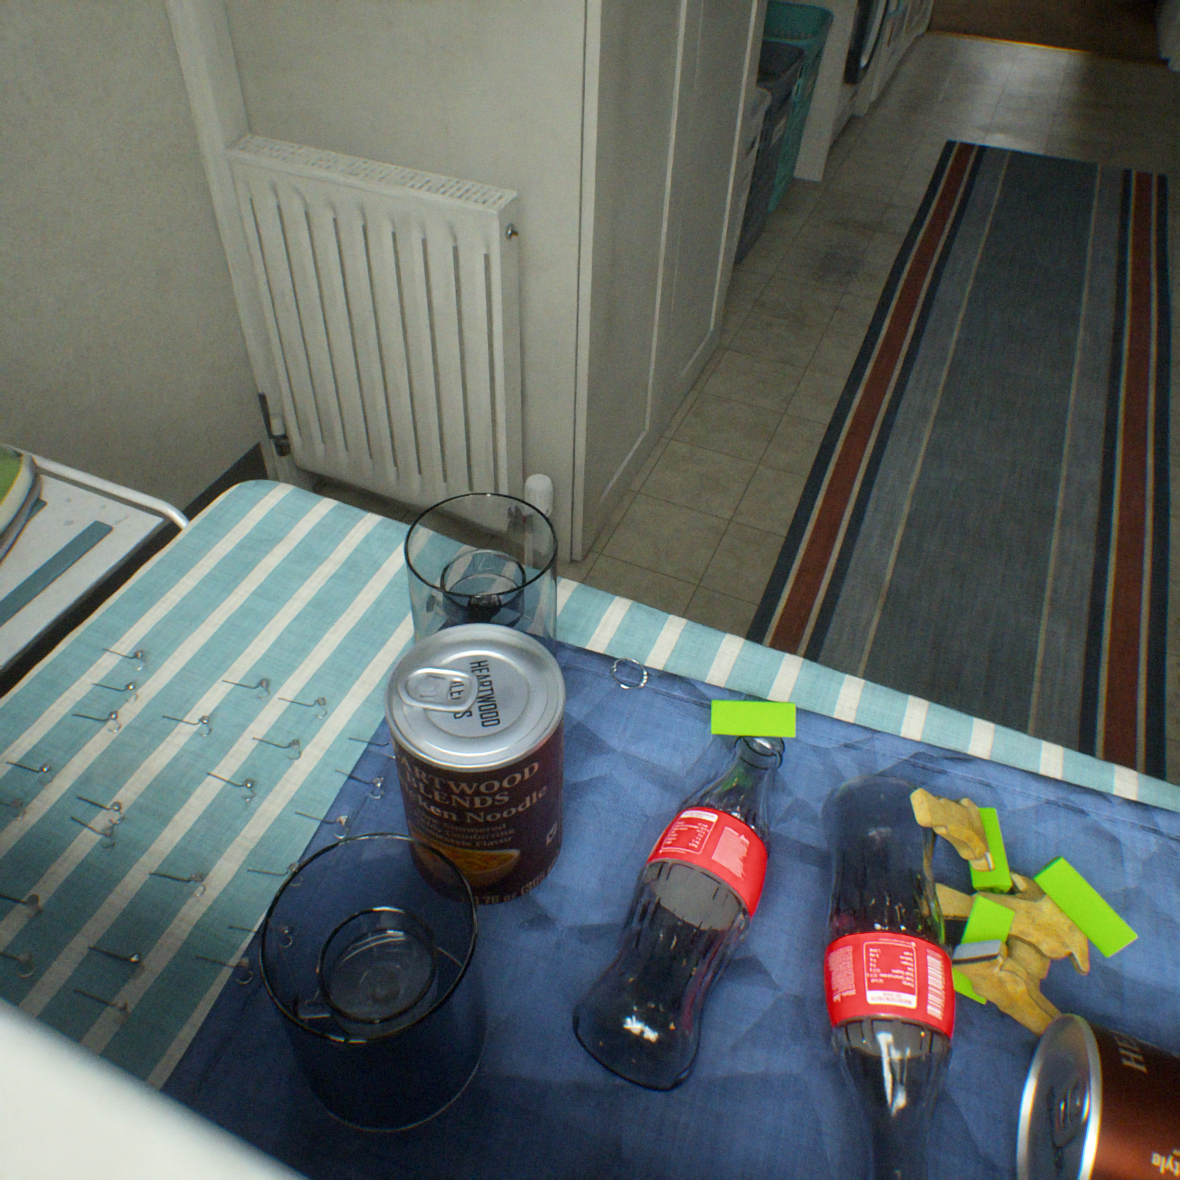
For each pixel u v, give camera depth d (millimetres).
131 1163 214
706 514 2015
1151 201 3080
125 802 510
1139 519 2010
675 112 1625
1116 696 1683
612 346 1705
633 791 513
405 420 1646
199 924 463
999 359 2430
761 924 462
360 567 633
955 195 3099
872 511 2020
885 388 2336
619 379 1800
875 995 390
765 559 1922
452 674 423
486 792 401
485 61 1341
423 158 1479
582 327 1551
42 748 533
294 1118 401
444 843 433
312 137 1541
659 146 1619
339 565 634
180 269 1540
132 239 1435
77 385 1422
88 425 1463
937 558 1923
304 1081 412
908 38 3895
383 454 1724
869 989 392
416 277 1445
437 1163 391
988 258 2803
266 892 475
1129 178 3202
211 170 1531
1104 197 3098
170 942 457
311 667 574
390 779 517
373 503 2031
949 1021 391
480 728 405
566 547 1885
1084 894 430
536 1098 408
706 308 2256
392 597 614
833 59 2931
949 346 2471
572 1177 388
